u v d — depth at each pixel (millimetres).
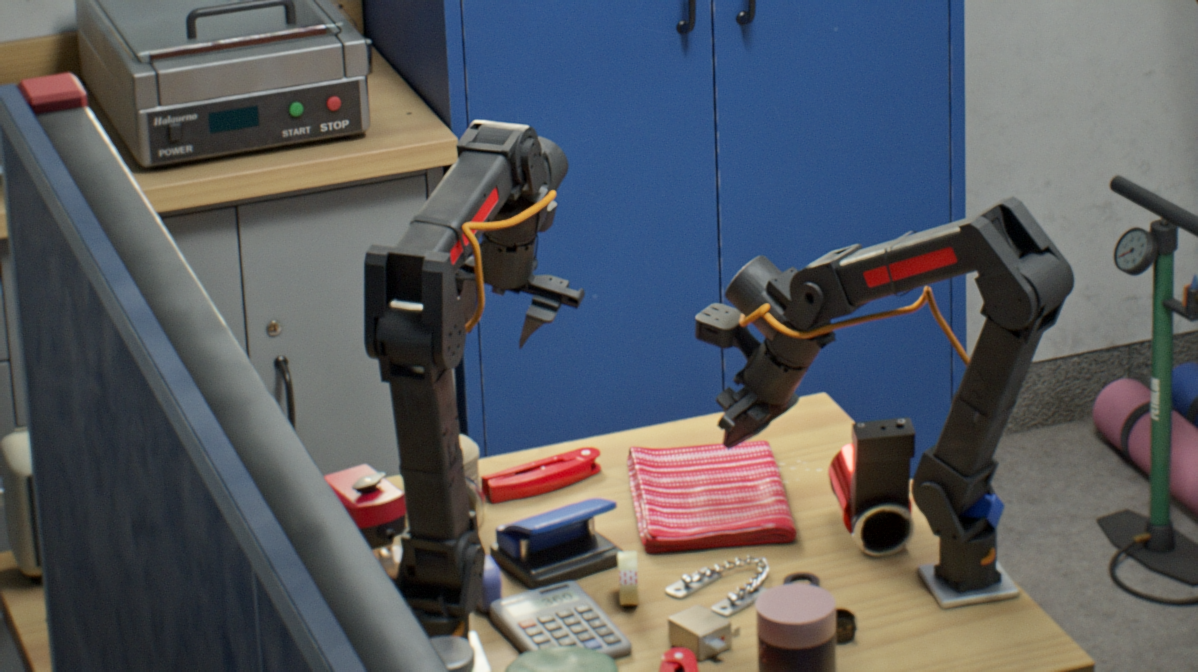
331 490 1934
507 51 4933
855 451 3709
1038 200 5867
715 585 3720
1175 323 6042
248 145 4829
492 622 3659
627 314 5127
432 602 3533
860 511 3748
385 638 1774
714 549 3797
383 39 5226
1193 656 5258
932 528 3654
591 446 4046
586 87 4994
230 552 1932
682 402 5205
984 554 3661
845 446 3834
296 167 4820
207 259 4863
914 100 5194
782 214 5171
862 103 5164
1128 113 5880
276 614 1835
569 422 5146
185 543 2063
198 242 4851
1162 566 5512
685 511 3858
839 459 3825
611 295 5108
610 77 5003
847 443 4033
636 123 5040
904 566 3747
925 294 3651
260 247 4886
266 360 4941
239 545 1905
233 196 4799
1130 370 6043
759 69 5085
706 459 3977
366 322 3427
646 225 5095
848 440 4040
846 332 5271
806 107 5132
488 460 4020
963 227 3519
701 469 3956
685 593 3698
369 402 5019
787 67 5101
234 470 1938
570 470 3944
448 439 3477
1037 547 5602
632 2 4980
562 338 5100
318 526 1893
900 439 3704
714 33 5043
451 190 3508
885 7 5130
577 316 5098
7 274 4753
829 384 5288
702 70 5053
